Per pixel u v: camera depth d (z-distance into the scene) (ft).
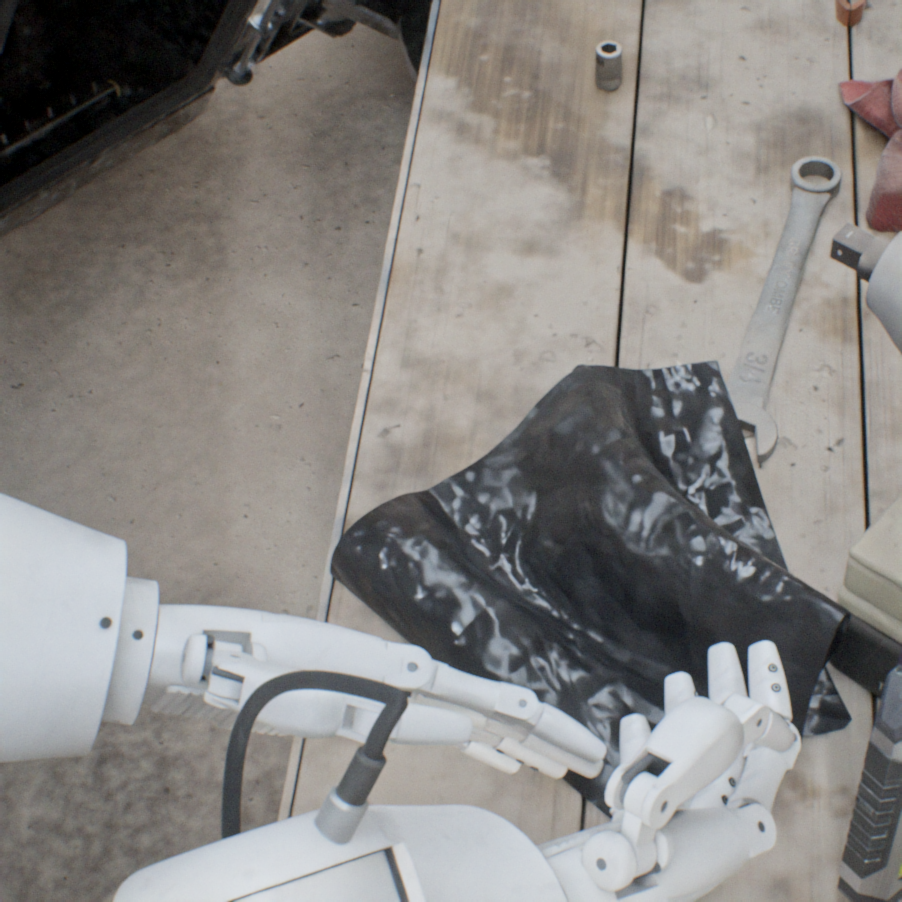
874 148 3.961
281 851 1.617
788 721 2.241
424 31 8.220
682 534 3.057
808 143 3.974
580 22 4.241
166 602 6.839
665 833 1.944
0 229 7.745
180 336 7.680
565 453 3.298
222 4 7.836
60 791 6.349
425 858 1.740
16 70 7.908
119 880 6.138
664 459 3.396
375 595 3.187
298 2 8.133
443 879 1.747
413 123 4.030
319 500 7.133
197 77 8.061
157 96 7.960
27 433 7.357
